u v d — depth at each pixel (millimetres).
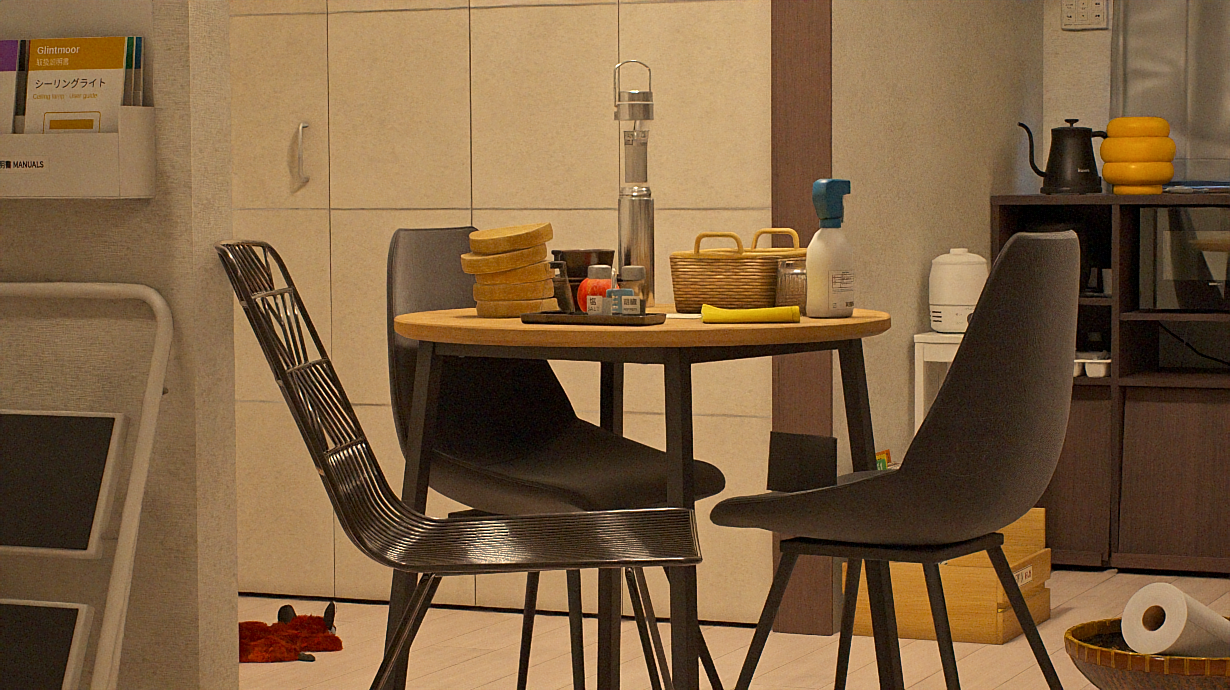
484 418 4854
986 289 4055
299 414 3521
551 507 4462
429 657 5570
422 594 3574
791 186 5765
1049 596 5992
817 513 4149
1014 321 4075
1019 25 7006
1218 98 7065
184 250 3740
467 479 4509
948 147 6486
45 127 3738
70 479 3697
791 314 4282
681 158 5891
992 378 4065
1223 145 7073
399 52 6143
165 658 3790
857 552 4220
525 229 4500
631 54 5923
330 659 5556
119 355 3791
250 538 6369
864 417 4616
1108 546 6725
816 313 4420
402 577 4524
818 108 5731
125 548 3636
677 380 4214
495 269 4482
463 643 5734
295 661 5536
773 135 5780
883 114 6053
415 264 4760
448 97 6101
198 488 3758
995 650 5610
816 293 4419
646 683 5271
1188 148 7045
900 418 6201
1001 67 6869
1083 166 6830
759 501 4191
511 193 6054
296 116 6256
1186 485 6666
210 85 3767
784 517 4183
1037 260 4092
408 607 3572
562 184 6005
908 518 4112
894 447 6166
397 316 4574
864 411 4617
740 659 5523
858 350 4613
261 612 6160
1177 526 6664
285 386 3521
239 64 6307
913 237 6261
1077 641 4752
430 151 6127
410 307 4732
